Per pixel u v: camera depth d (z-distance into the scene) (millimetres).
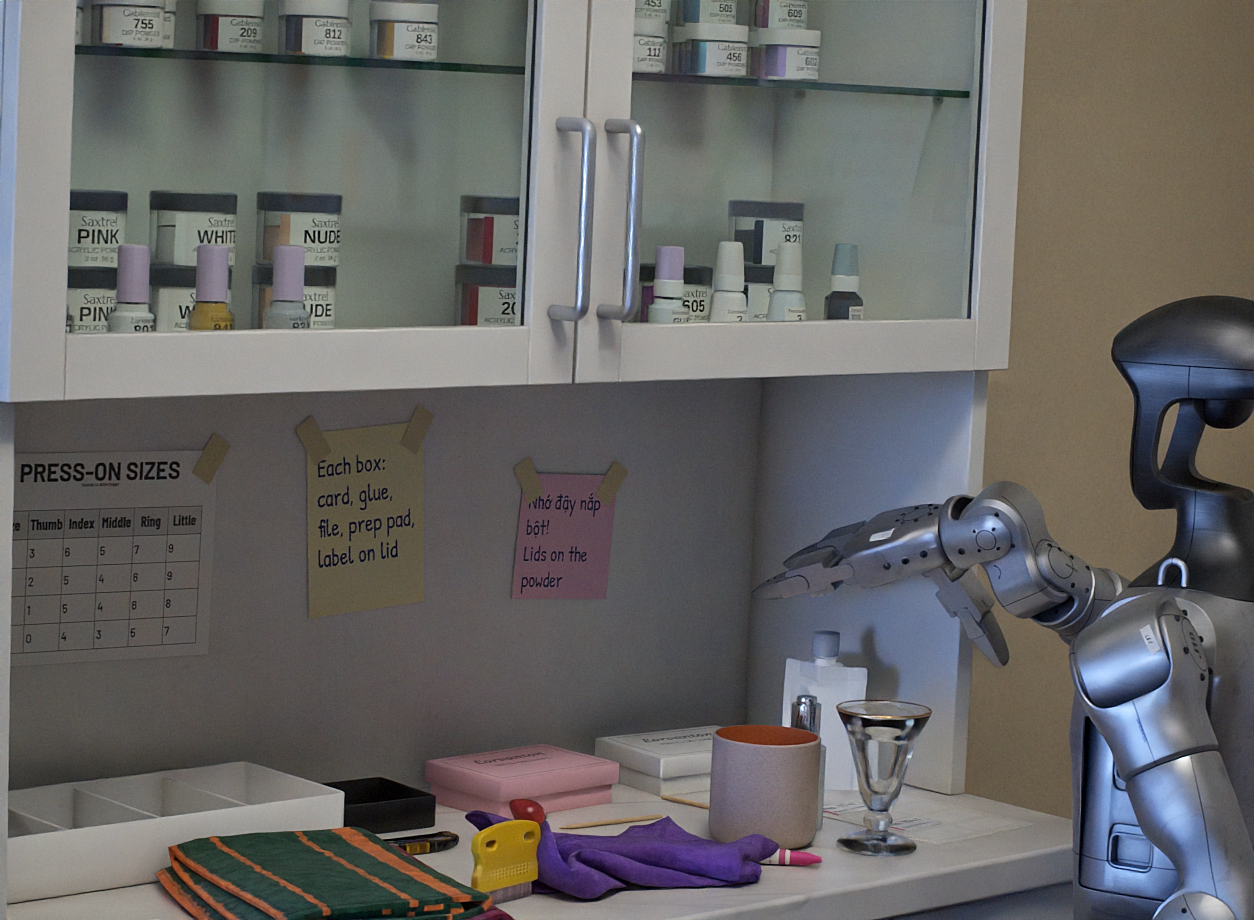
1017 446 2938
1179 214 3060
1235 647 2120
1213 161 3086
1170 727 2048
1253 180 3131
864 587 2481
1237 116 3104
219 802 2244
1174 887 2147
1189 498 2192
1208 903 2023
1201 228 3084
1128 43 2982
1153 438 2181
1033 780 3006
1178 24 3029
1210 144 3080
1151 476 2195
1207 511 2188
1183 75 3042
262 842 2158
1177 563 2154
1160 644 2060
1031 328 2933
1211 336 2157
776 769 2316
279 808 2217
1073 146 2945
